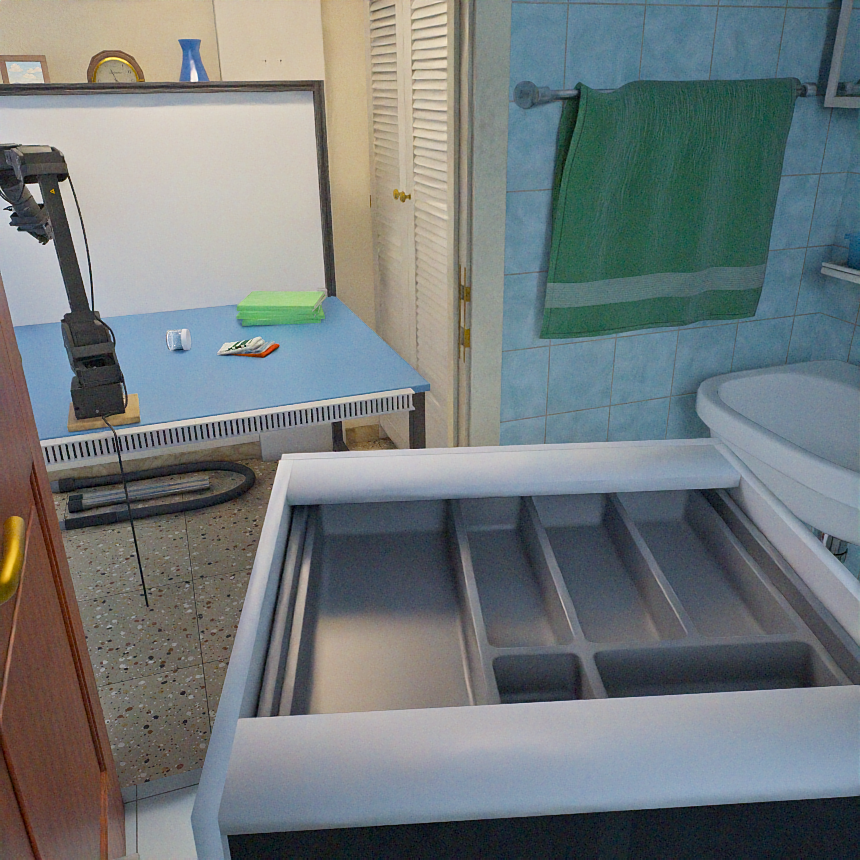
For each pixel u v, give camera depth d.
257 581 0.784
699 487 0.986
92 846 1.190
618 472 0.992
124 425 1.639
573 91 1.314
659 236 1.443
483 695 0.730
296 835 0.566
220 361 2.009
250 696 0.670
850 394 1.558
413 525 1.066
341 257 2.981
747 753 0.577
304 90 2.332
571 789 0.550
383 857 0.580
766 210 1.501
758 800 0.559
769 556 0.879
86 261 2.326
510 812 0.548
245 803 0.542
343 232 2.948
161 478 3.015
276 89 2.304
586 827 0.581
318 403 1.747
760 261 1.549
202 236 2.414
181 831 1.590
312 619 0.881
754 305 1.590
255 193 2.421
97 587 2.366
